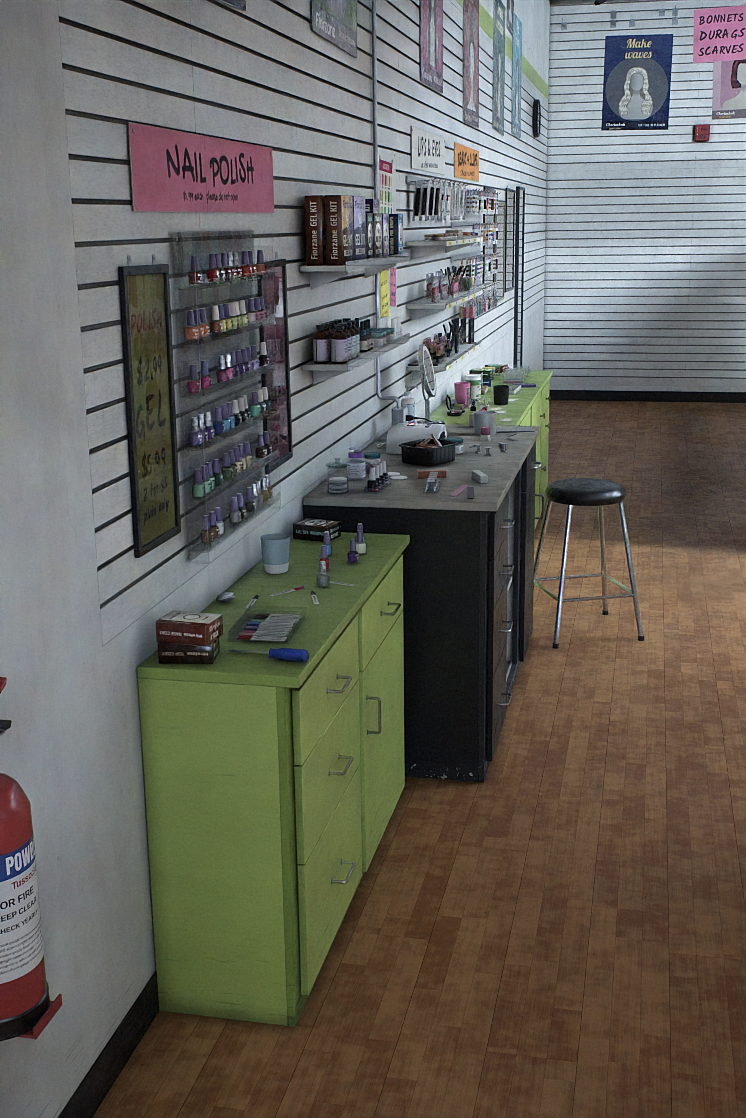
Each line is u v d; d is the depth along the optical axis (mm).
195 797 2746
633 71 11703
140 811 2755
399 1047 2763
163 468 2792
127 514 2628
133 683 2688
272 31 3501
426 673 4006
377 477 4029
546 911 3297
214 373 3109
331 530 3731
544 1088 2626
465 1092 2617
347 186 4418
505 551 4224
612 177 11970
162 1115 2563
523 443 4838
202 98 2951
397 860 3571
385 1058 2727
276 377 3608
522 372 7777
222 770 2715
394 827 3766
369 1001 2927
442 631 3961
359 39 4448
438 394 6418
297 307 3811
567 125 11939
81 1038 2503
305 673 2672
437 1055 2735
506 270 9094
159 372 2747
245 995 2845
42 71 2185
